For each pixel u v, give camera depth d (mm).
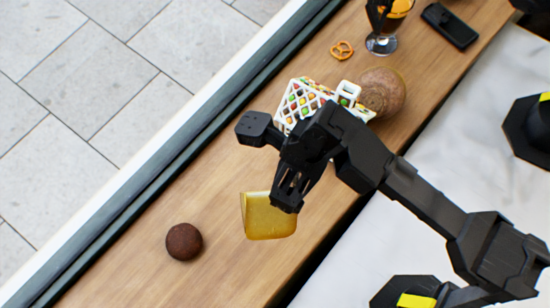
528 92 1290
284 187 742
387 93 1109
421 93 1223
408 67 1248
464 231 692
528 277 708
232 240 1125
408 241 1178
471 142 1253
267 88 1248
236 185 1168
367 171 649
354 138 655
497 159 1235
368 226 1195
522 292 682
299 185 747
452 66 1243
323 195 1149
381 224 1195
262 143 739
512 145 1235
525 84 1298
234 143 1203
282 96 1239
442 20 1272
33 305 1073
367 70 1137
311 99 1094
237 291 1087
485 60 1327
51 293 1079
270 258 1107
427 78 1236
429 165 1238
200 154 1198
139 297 1093
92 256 1104
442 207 691
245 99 1215
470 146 1249
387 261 1165
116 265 1119
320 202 1144
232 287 1090
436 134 1264
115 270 1115
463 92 1300
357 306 1135
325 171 1168
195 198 1162
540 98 1191
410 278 1141
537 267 712
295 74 1258
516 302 1121
